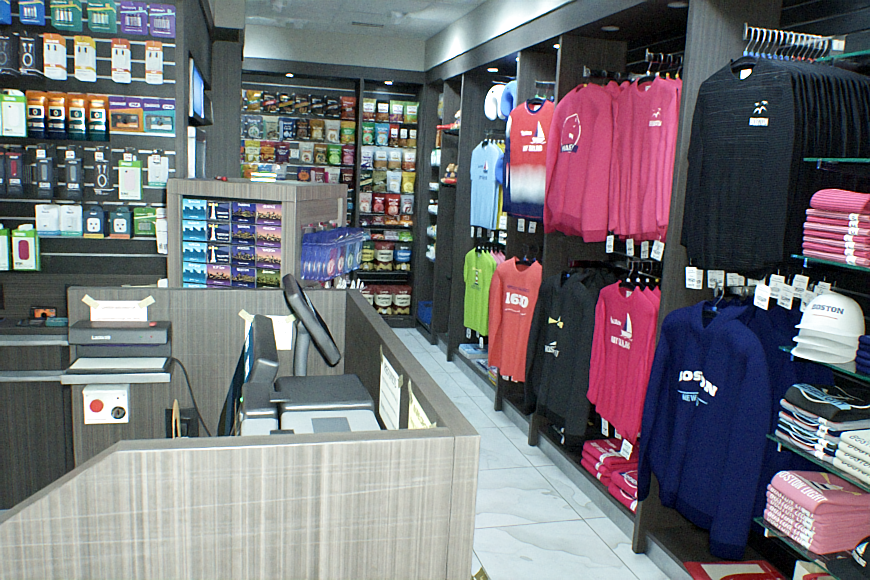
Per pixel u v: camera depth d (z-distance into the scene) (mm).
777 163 2292
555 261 4093
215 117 5024
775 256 2304
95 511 674
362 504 742
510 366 4519
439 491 762
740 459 2416
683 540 2991
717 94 2564
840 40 2508
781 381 2475
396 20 5645
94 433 1500
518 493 3632
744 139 2438
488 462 4002
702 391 2558
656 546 3005
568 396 3744
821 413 2118
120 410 1469
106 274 3090
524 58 4471
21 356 2896
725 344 2490
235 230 1677
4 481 2964
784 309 2531
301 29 6415
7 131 2773
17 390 2915
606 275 3906
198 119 3436
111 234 2933
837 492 2201
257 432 940
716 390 2525
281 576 734
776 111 2307
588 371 3580
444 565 780
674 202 2835
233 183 1650
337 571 749
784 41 2458
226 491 703
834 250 2097
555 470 3937
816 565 2310
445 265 6469
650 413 2788
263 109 6606
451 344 6018
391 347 1112
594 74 3608
